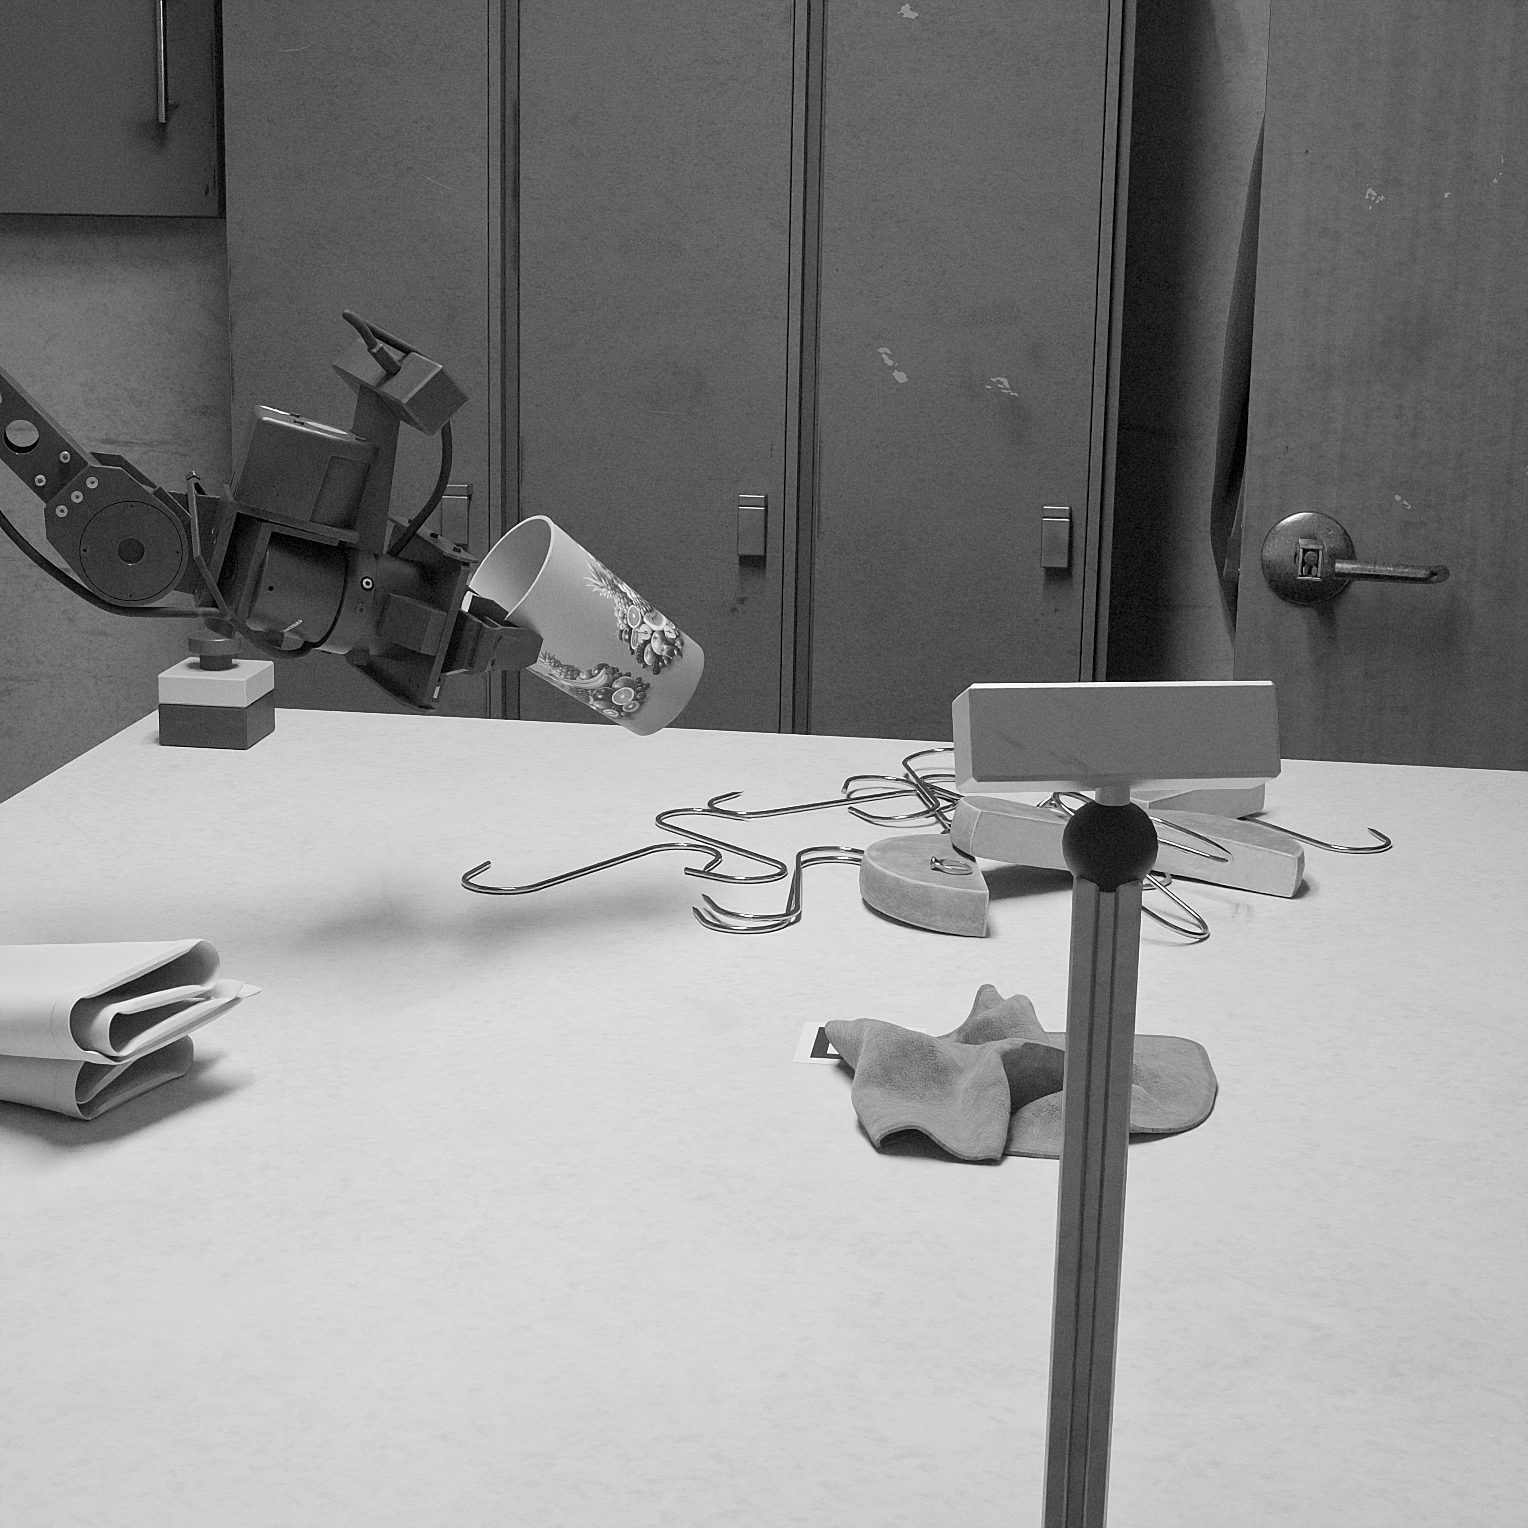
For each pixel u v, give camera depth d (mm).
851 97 2682
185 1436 990
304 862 1732
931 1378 1049
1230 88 3075
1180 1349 1077
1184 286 3132
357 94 2741
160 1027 1279
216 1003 1309
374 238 2772
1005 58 2655
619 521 2809
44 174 3181
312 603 1486
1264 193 2433
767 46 2680
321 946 1563
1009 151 2675
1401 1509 954
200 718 2021
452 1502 948
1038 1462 985
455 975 1517
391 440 1495
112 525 1447
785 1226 1188
